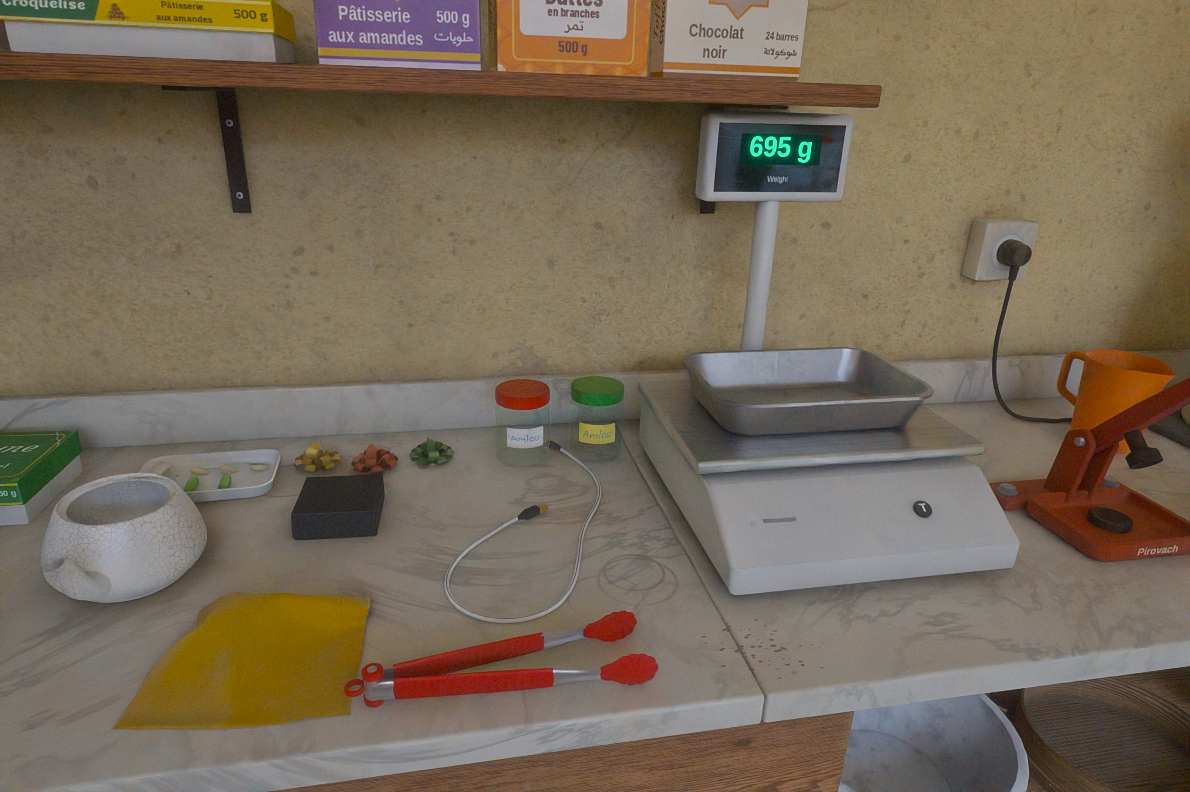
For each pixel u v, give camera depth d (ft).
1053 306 3.873
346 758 1.744
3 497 2.521
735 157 2.846
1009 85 3.391
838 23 3.145
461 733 1.794
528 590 2.314
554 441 3.315
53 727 1.776
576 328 3.412
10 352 2.987
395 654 2.035
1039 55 3.367
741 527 2.313
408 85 2.259
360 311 3.195
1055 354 3.951
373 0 2.276
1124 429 2.636
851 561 2.299
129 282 2.978
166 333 3.075
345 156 2.963
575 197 3.195
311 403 3.226
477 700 1.890
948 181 3.504
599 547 2.546
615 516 2.738
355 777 1.769
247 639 1.946
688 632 2.155
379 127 2.948
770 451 2.486
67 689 1.887
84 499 2.321
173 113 2.796
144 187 2.866
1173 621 2.272
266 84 2.186
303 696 1.883
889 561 2.329
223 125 2.813
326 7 2.269
